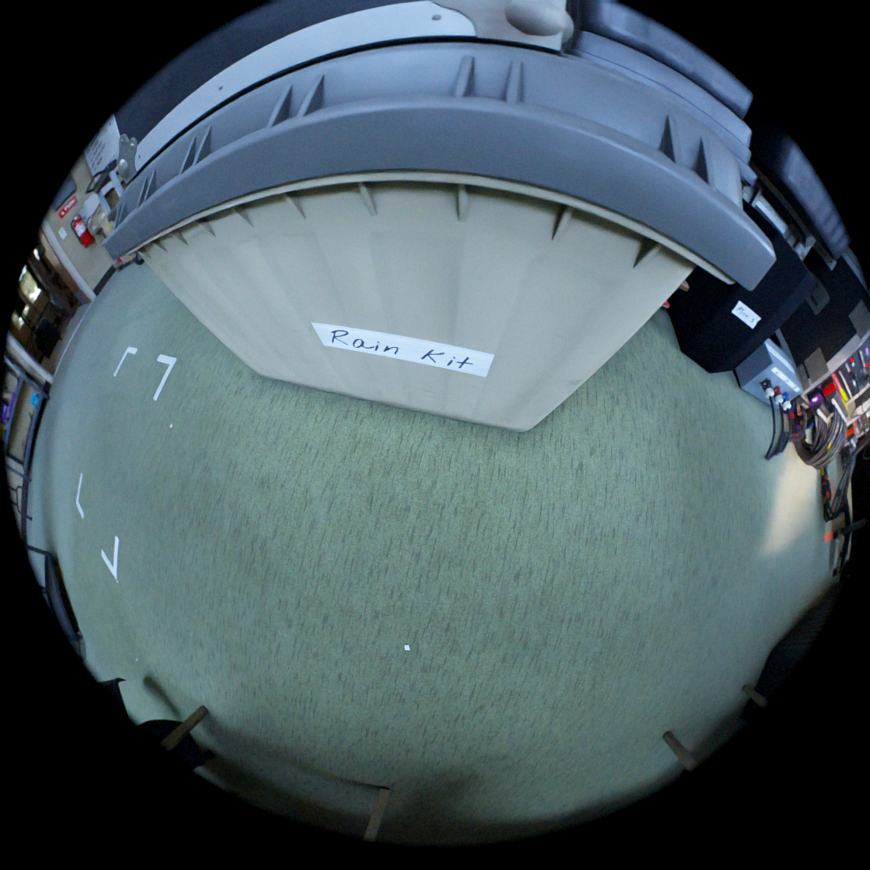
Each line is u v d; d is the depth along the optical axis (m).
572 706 0.240
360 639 0.315
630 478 0.429
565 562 0.373
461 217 0.137
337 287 0.218
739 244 0.060
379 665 0.295
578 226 0.122
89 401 0.473
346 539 0.387
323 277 0.216
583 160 0.069
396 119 0.068
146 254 0.159
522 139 0.069
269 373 0.470
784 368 0.367
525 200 0.117
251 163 0.081
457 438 0.462
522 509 0.412
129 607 0.220
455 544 0.390
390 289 0.220
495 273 0.175
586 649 0.298
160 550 0.325
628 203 0.078
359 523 0.399
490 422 0.445
